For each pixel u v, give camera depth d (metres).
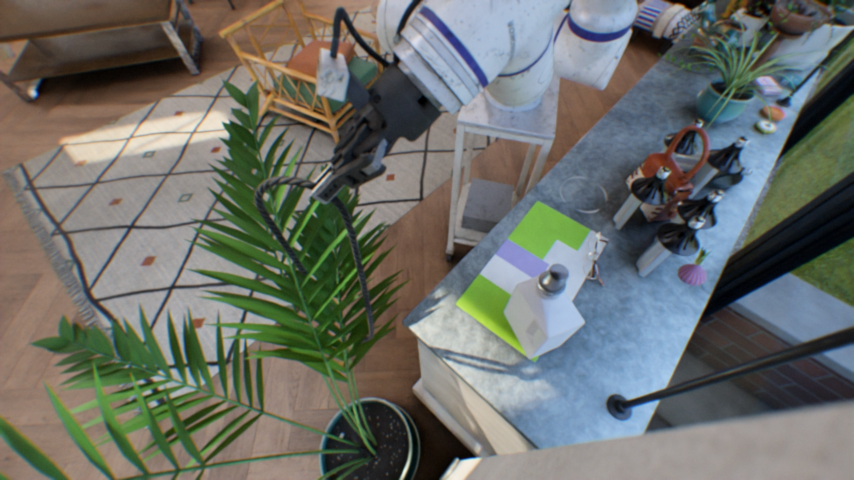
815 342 0.328
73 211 2.010
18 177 2.153
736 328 1.352
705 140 0.768
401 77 0.344
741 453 0.109
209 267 1.817
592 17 0.833
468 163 1.755
